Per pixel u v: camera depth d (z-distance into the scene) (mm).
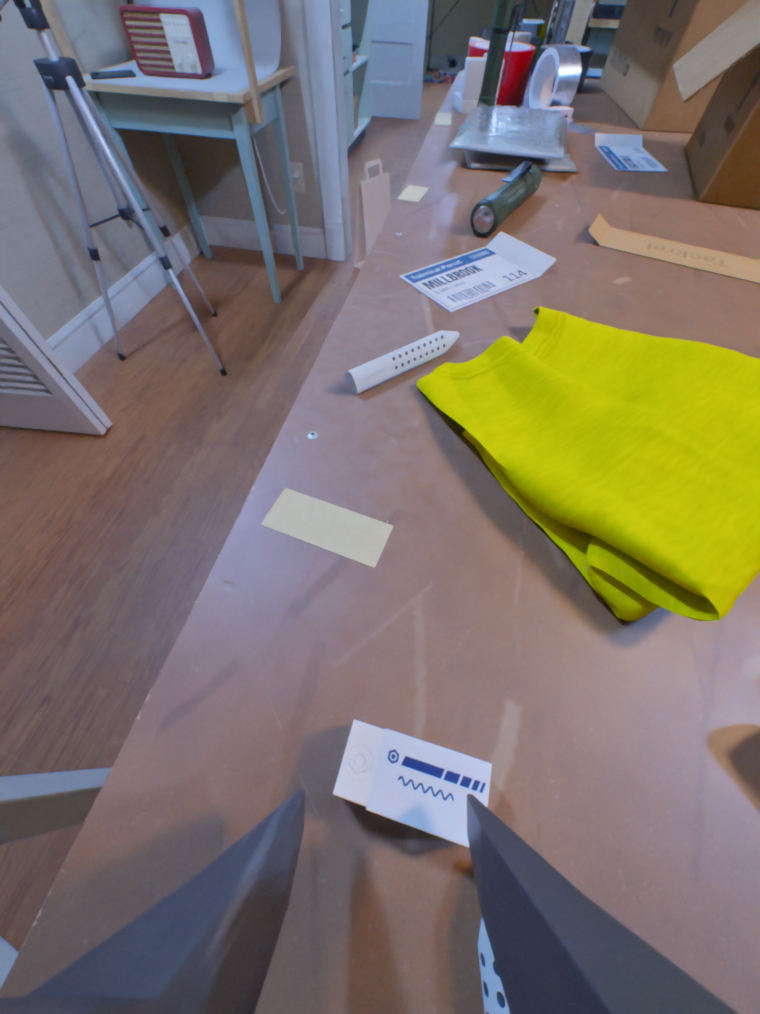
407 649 148
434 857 115
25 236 1309
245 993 65
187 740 130
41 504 1196
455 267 322
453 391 224
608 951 53
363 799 107
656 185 444
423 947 104
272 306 1863
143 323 1760
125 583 1056
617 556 155
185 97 1285
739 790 125
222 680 141
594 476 170
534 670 145
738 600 162
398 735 116
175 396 1487
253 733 132
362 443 208
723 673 145
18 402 1246
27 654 948
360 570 166
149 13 1248
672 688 142
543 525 177
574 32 2379
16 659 941
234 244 2192
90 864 112
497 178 448
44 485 1237
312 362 1623
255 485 191
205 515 1185
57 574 1067
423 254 336
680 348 227
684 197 424
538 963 60
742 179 393
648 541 144
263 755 128
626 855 116
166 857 114
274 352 1657
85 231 1240
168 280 1963
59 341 1473
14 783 322
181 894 62
